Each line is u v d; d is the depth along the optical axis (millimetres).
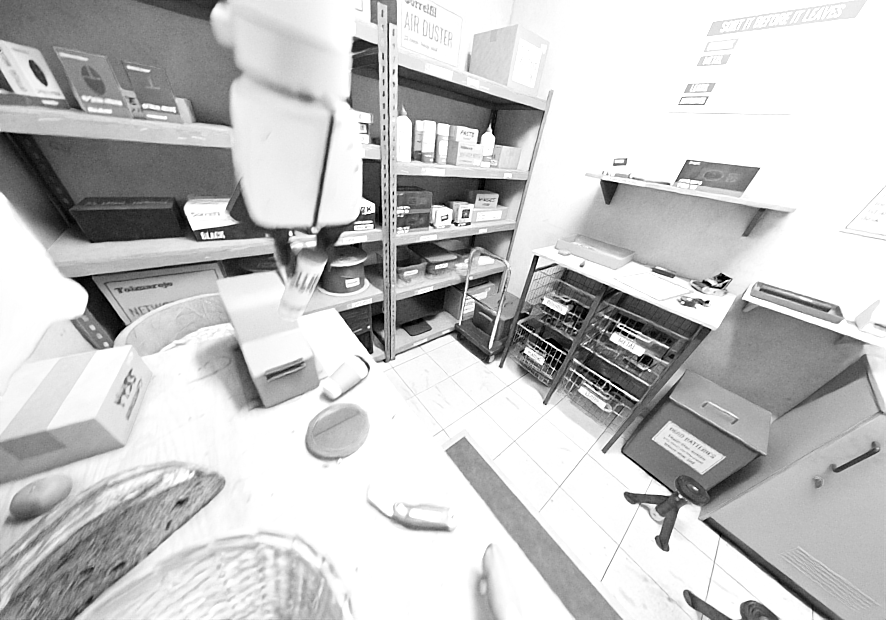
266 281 598
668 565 1131
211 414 548
